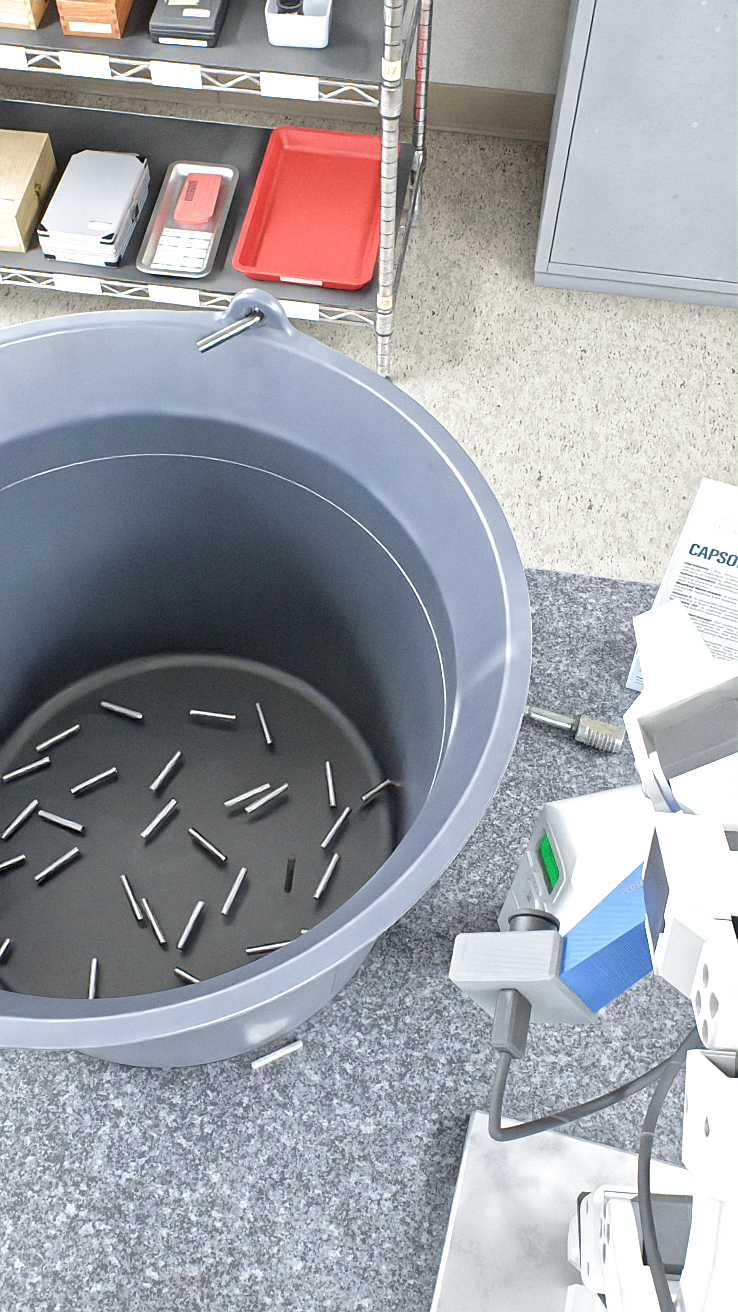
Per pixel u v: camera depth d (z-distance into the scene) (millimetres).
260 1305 520
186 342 514
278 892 613
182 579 631
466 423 2056
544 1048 578
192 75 1630
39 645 631
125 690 673
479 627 456
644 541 1930
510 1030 350
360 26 1671
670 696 380
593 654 693
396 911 378
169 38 1634
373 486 512
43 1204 540
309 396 511
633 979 364
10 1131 556
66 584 611
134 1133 556
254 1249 532
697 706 379
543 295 2220
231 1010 361
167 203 2068
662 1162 538
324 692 668
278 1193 544
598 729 651
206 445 549
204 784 644
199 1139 555
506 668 425
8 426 522
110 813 634
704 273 2141
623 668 689
